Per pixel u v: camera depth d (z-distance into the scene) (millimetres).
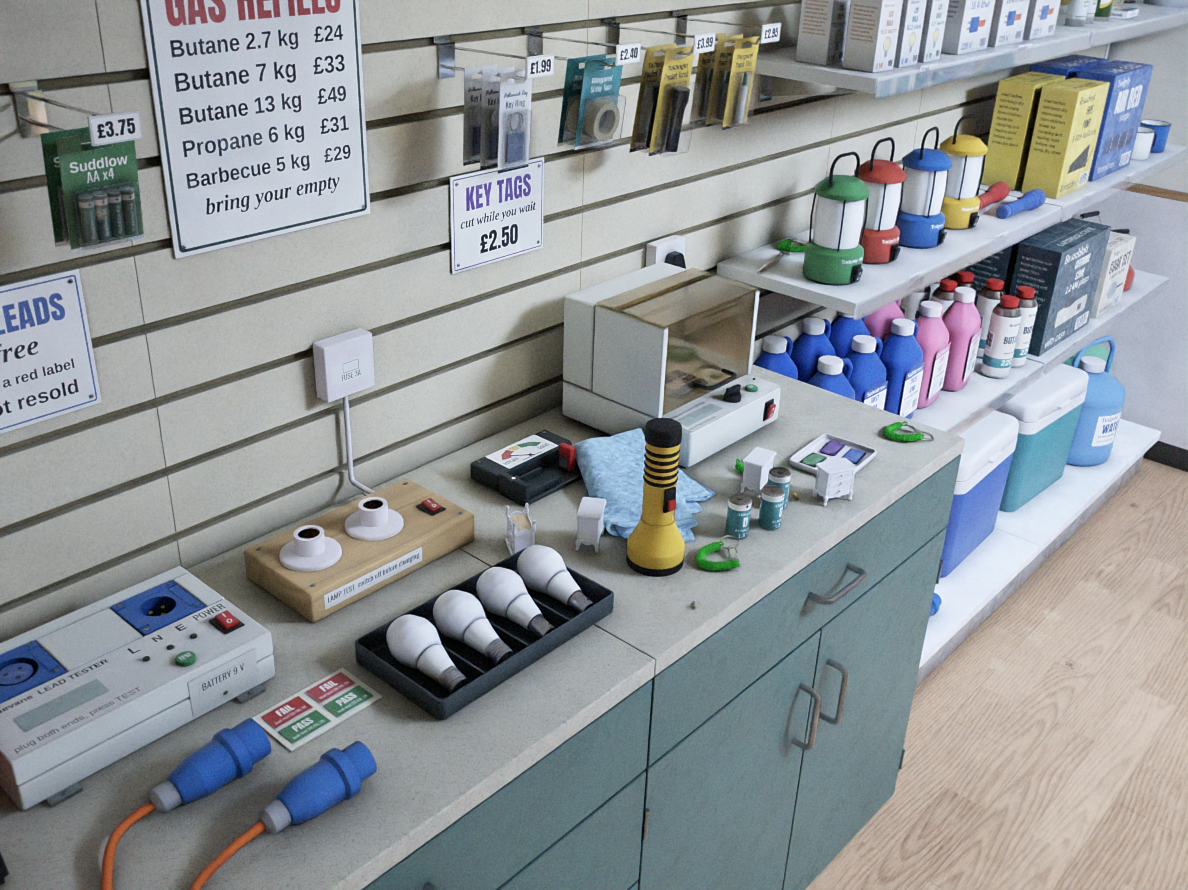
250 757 1189
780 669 1707
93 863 1101
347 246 1605
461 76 1660
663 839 1594
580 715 1318
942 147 2523
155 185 1363
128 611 1351
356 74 1519
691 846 1673
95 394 1387
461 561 1588
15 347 1296
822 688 1859
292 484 1670
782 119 2323
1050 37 2504
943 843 2341
